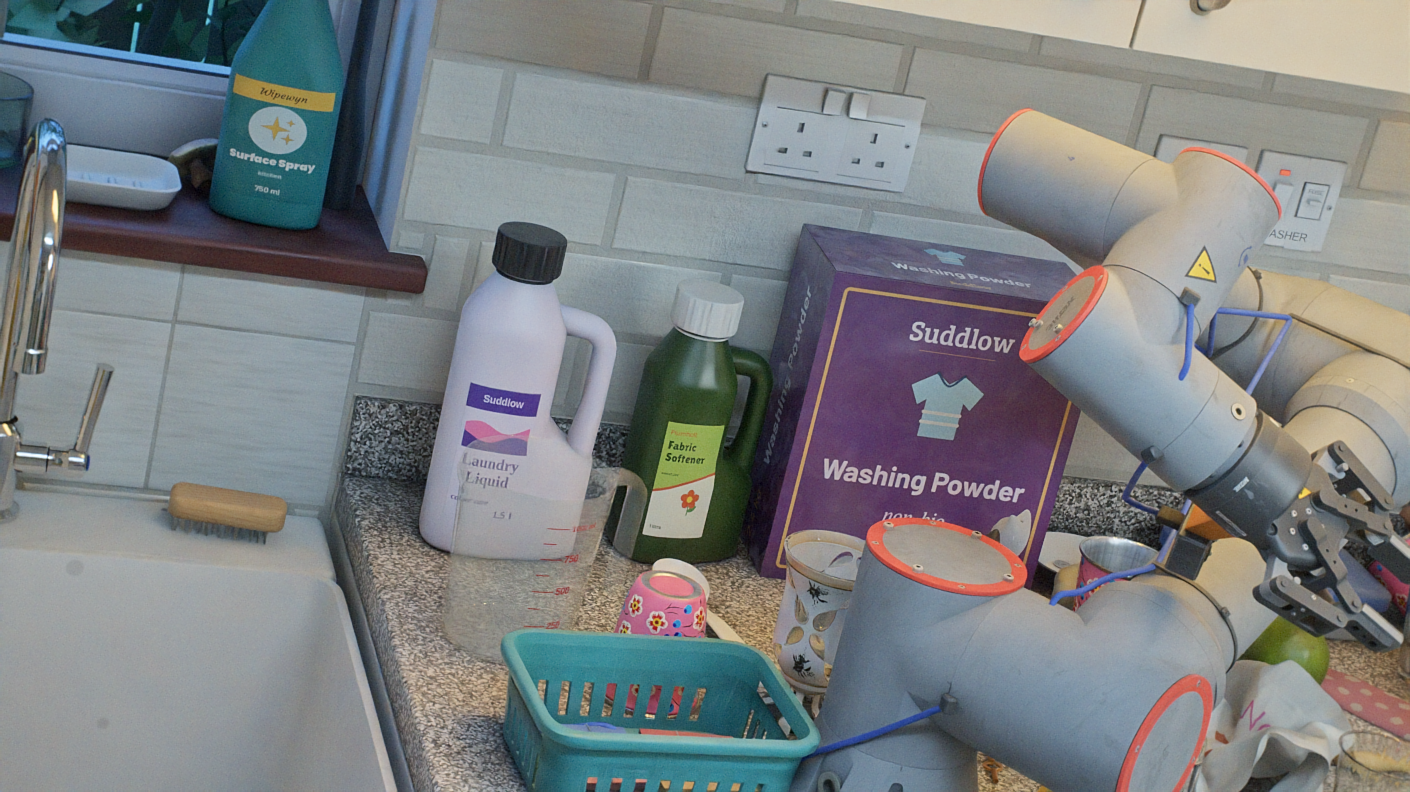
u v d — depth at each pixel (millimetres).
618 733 1956
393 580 2277
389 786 2054
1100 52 2487
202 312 2375
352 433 2436
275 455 2439
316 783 2264
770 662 2115
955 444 2436
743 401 2531
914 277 2382
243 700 2367
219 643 2345
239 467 2435
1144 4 2139
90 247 2302
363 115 2454
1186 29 2154
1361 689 2496
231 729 2373
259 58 2338
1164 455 1851
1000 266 2468
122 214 2335
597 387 2340
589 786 2005
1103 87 2501
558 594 2166
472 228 2405
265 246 2342
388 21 2498
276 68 2338
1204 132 2542
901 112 2454
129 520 2366
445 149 2375
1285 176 2571
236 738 2377
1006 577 1997
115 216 2326
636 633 2144
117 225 2308
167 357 2384
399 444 2449
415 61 2383
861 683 2010
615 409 2502
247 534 2385
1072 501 2639
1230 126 2546
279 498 2389
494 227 2409
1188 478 1857
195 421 2410
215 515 2356
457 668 2159
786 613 2162
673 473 2384
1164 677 1914
